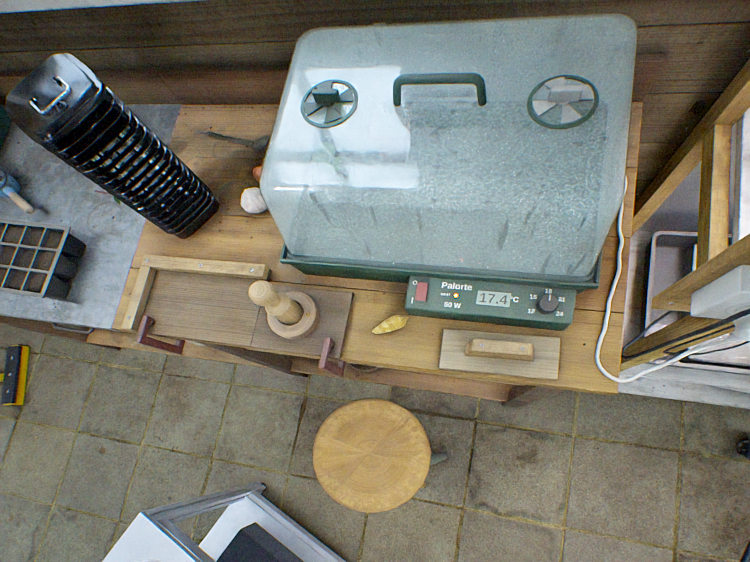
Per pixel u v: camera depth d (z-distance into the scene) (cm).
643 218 95.0
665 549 126.3
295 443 154.5
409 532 140.5
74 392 176.7
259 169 74.5
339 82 51.3
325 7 62.1
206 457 159.7
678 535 126.5
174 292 74.5
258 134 80.4
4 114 91.4
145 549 91.8
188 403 166.0
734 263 38.9
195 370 168.7
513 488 137.7
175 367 170.7
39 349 185.0
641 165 84.8
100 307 78.1
